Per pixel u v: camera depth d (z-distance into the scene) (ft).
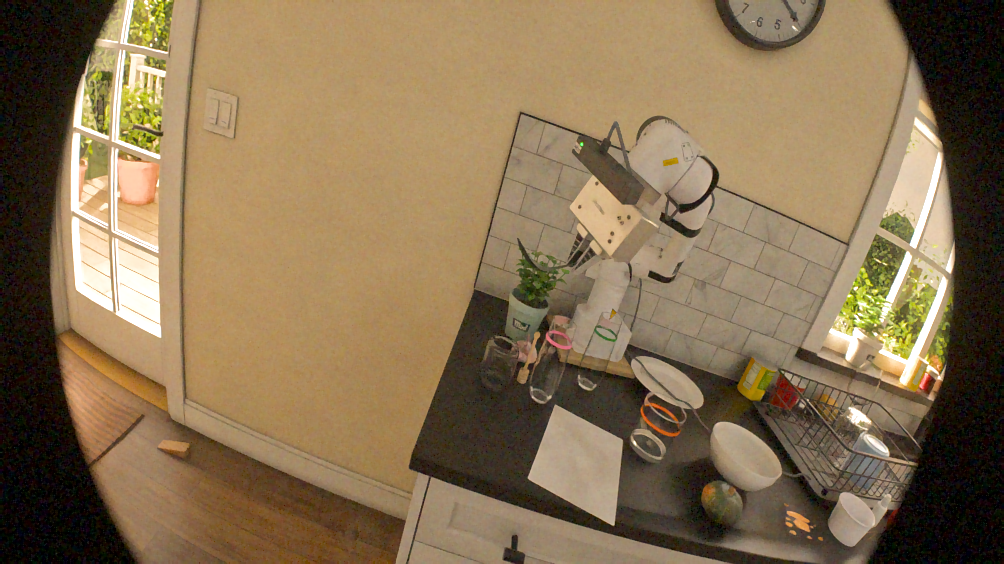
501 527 2.142
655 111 3.305
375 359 4.235
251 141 3.688
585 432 2.489
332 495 4.772
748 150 3.314
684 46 3.138
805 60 3.054
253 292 4.152
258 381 4.484
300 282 4.061
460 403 2.367
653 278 3.095
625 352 3.695
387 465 4.639
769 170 3.340
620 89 3.284
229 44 3.442
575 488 2.052
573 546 2.140
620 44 3.185
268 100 3.563
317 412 4.518
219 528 3.877
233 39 3.426
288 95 3.536
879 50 2.929
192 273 4.168
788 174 3.331
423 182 3.655
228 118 3.614
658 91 3.259
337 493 4.797
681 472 2.411
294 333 4.243
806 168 3.299
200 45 3.462
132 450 4.137
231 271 4.108
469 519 2.146
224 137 3.699
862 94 3.062
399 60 3.374
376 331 4.138
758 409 3.458
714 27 3.071
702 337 3.805
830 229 3.421
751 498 2.357
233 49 3.452
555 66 3.281
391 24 3.295
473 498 2.068
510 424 2.343
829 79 3.069
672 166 1.858
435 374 4.218
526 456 2.155
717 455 2.411
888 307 3.616
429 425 2.132
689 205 2.032
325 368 4.331
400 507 4.753
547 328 3.620
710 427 2.980
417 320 4.058
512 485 1.950
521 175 3.532
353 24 3.318
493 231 3.699
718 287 3.657
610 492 2.097
